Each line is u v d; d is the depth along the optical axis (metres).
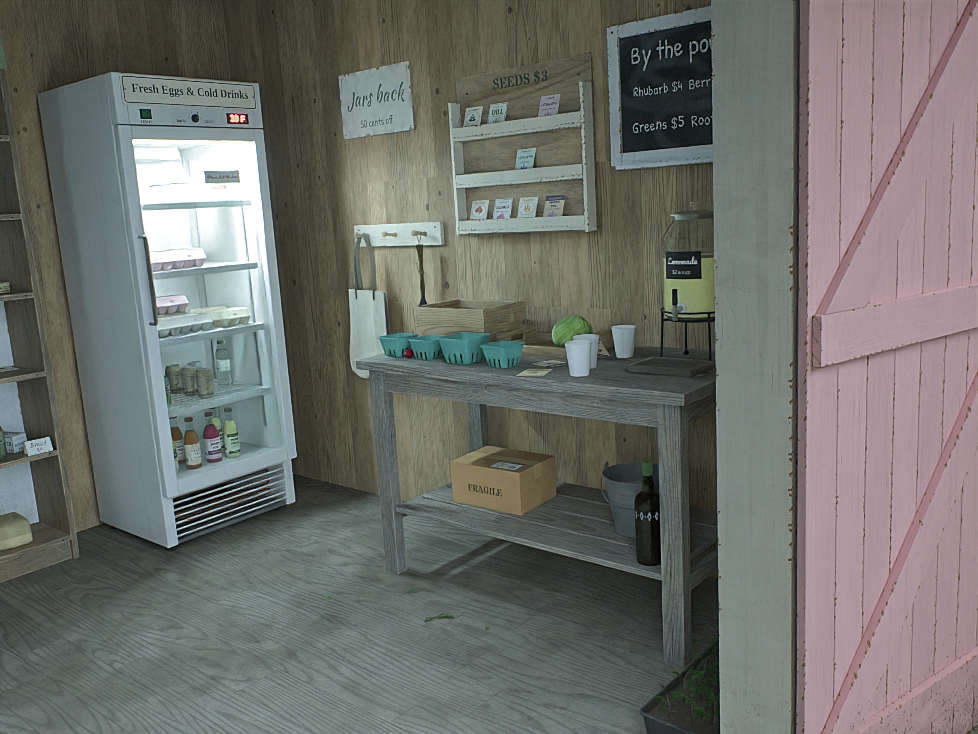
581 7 2.864
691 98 2.661
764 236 1.503
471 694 2.310
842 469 1.586
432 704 2.274
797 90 1.443
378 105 3.527
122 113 3.089
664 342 2.885
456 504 3.045
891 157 1.562
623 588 2.879
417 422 3.728
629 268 2.921
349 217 3.777
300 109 3.860
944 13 1.607
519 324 3.116
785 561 1.584
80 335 3.563
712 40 1.501
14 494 3.511
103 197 3.239
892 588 1.704
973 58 1.648
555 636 2.589
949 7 1.614
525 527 2.786
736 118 1.498
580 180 2.968
